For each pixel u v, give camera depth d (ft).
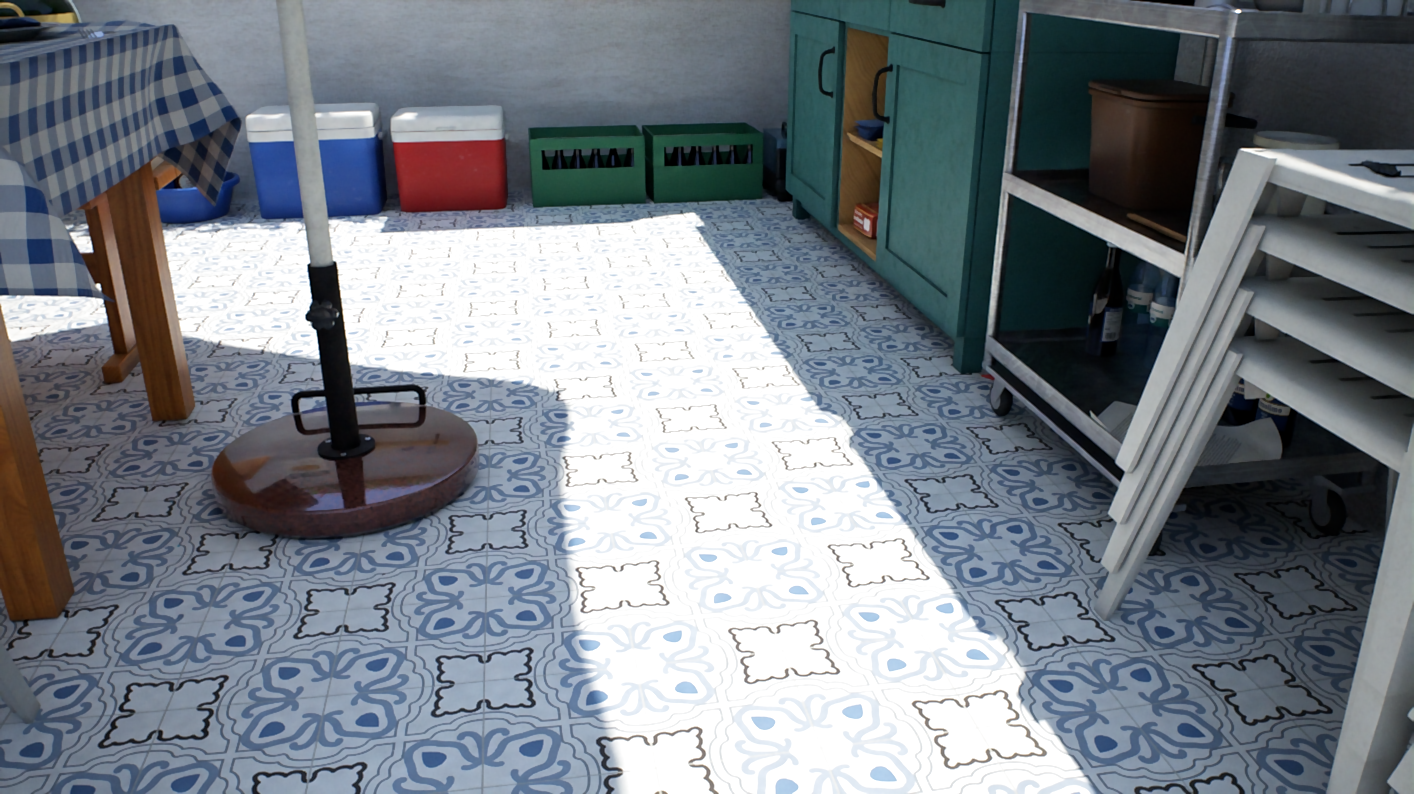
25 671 4.612
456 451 6.275
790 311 9.348
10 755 4.117
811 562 5.542
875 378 7.913
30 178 4.063
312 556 5.550
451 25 13.068
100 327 8.878
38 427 7.004
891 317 9.217
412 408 6.852
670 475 6.443
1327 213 5.799
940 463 6.615
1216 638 4.926
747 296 9.739
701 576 5.412
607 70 13.609
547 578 5.384
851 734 4.324
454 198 12.754
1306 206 5.276
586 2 13.251
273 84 12.948
